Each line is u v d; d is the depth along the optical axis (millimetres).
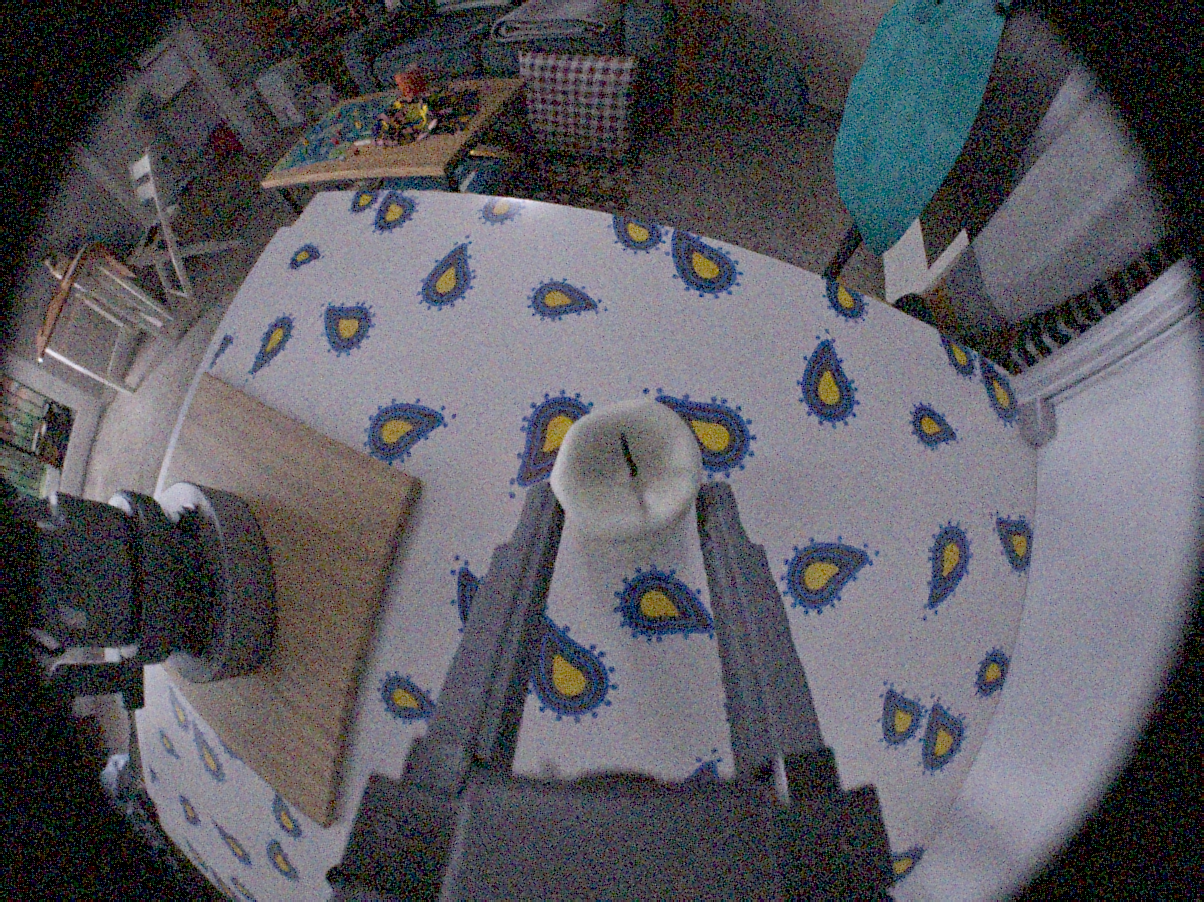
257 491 231
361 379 262
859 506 224
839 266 537
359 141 791
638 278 272
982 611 196
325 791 170
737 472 234
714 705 198
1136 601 81
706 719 196
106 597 88
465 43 963
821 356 251
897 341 253
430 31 1050
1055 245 155
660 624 213
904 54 194
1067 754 81
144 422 1124
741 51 1275
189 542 169
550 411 248
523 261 281
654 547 225
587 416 127
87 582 77
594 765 191
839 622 206
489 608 91
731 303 264
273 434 242
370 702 202
